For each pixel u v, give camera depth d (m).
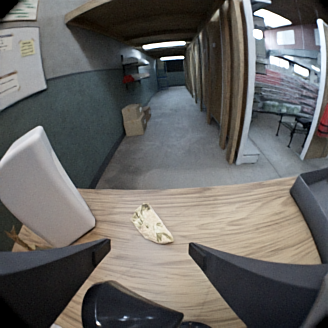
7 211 0.363
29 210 0.114
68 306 0.085
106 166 1.806
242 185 0.277
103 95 1.688
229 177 1.444
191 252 0.081
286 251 0.139
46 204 0.136
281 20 2.567
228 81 1.315
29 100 0.552
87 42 1.052
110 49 1.661
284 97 2.853
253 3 0.531
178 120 2.930
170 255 0.180
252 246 0.168
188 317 0.097
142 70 3.838
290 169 1.389
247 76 1.039
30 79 0.497
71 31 0.716
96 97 1.514
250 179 1.375
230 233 0.196
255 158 1.527
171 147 2.049
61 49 0.707
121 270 0.159
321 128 1.033
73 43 0.831
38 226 0.127
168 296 0.126
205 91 3.030
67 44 0.754
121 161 1.882
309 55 2.587
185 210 0.247
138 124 2.381
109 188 1.474
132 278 0.150
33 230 0.121
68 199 0.165
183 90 6.551
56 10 0.353
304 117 3.179
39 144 0.115
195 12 1.113
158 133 2.482
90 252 0.052
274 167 1.469
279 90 2.722
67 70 0.892
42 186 0.127
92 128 1.480
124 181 1.551
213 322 0.084
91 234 0.210
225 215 0.226
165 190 0.291
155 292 0.132
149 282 0.145
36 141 0.110
